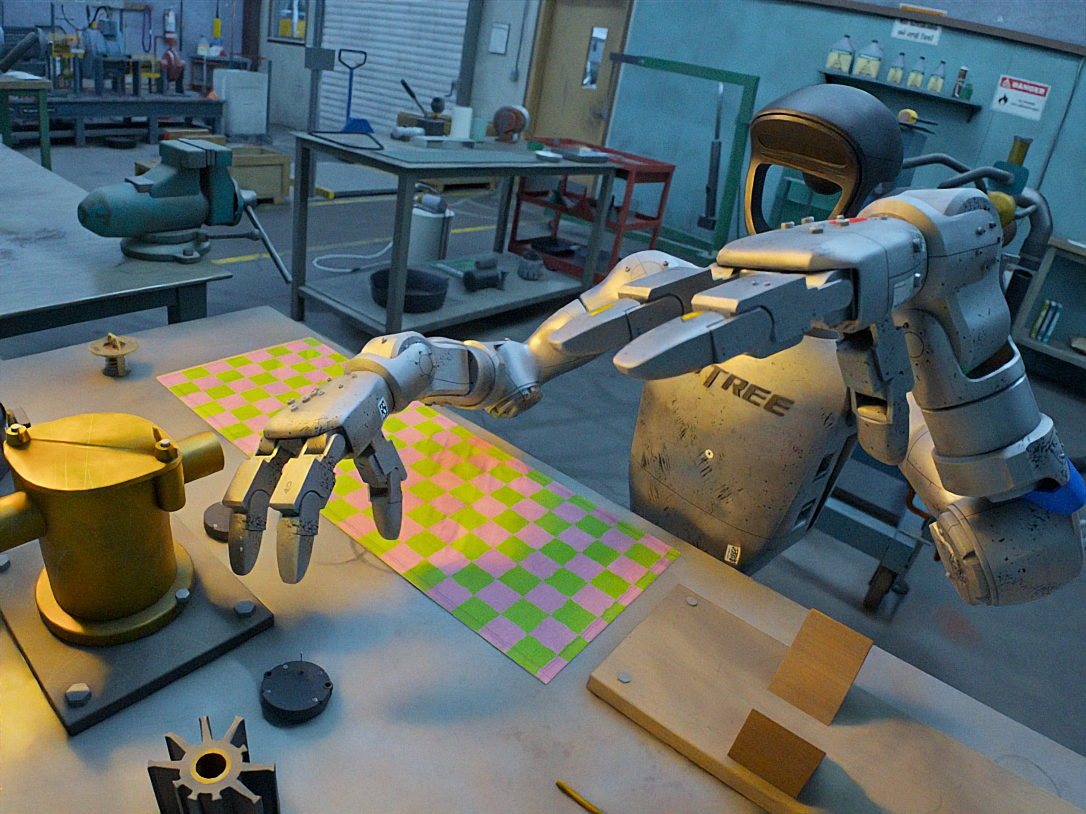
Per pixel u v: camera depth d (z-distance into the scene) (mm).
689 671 475
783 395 558
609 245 5740
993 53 4283
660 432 662
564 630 513
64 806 320
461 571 554
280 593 497
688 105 5806
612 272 702
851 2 4724
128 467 387
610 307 295
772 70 5282
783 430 562
